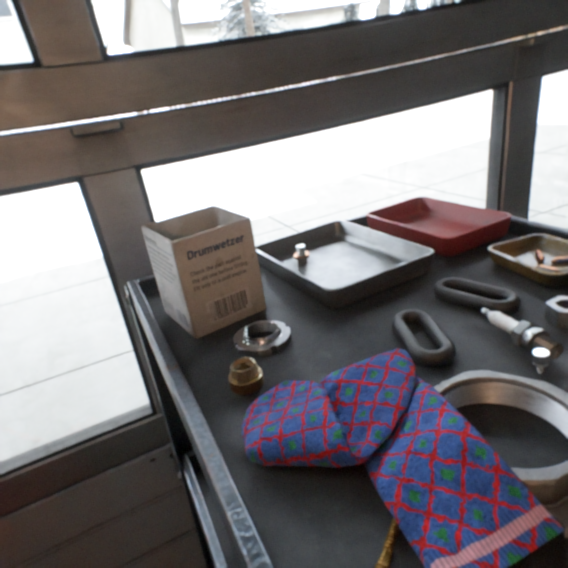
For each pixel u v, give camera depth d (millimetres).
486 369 396
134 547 874
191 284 487
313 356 447
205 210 568
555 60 903
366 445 312
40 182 625
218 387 425
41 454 757
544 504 275
